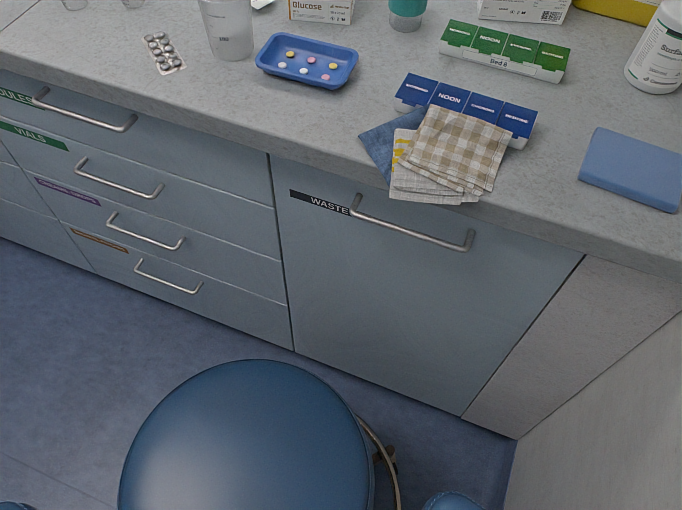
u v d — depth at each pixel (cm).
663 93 69.2
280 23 76.7
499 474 126.5
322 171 71.2
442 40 71.7
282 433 79.3
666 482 56.4
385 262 83.3
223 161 78.2
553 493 88.4
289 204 80.6
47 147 96.1
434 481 126.9
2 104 89.8
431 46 74.5
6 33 74.2
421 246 76.2
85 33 74.5
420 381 116.7
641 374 71.2
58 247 138.5
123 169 91.7
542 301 75.5
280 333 126.3
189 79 69.6
